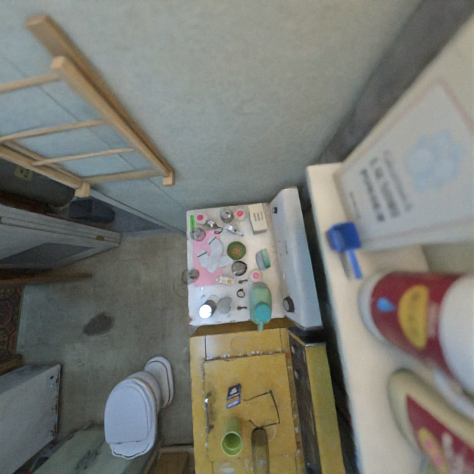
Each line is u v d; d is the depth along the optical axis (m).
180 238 1.826
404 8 0.239
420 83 0.165
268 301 0.606
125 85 0.320
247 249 0.868
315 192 0.357
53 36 0.222
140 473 1.141
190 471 1.275
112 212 1.874
